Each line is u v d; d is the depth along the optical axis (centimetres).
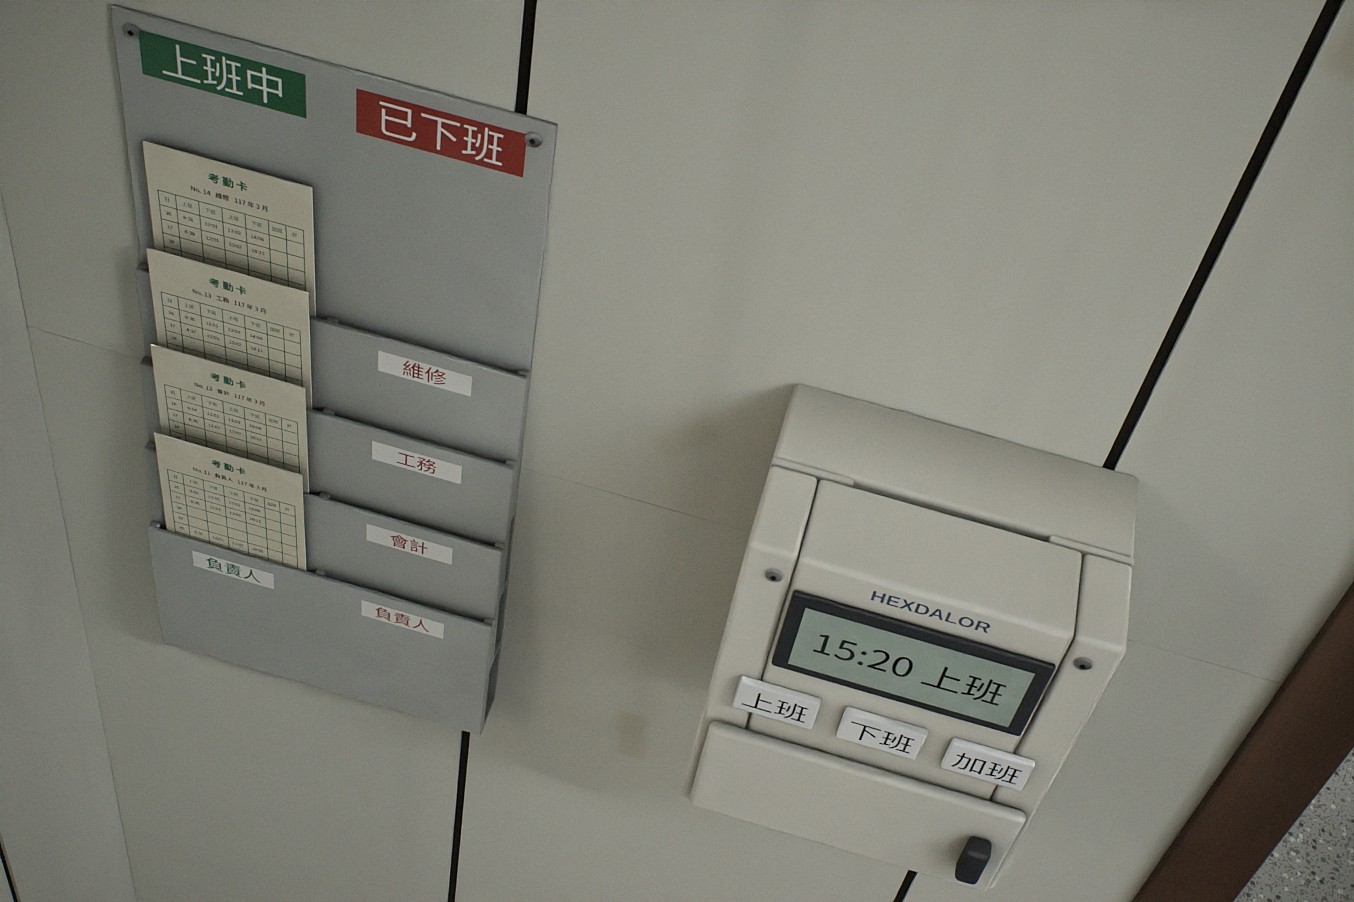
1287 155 65.7
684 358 81.0
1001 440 79.3
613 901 118.7
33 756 108.4
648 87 70.8
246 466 90.3
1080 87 65.8
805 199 72.8
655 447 85.7
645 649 97.6
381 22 71.8
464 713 101.3
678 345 80.5
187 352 87.4
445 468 88.2
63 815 116.4
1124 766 94.3
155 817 126.9
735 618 76.2
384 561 94.0
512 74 72.0
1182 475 78.4
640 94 71.1
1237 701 88.2
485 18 70.4
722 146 71.9
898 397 79.3
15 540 97.1
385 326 84.1
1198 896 99.9
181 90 76.7
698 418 83.6
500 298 80.8
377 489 90.8
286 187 78.6
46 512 100.2
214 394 88.0
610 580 94.0
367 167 77.2
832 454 77.0
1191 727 90.6
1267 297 70.4
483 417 85.9
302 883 128.4
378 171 77.2
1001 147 68.6
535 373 84.2
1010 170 69.2
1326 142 64.9
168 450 91.0
